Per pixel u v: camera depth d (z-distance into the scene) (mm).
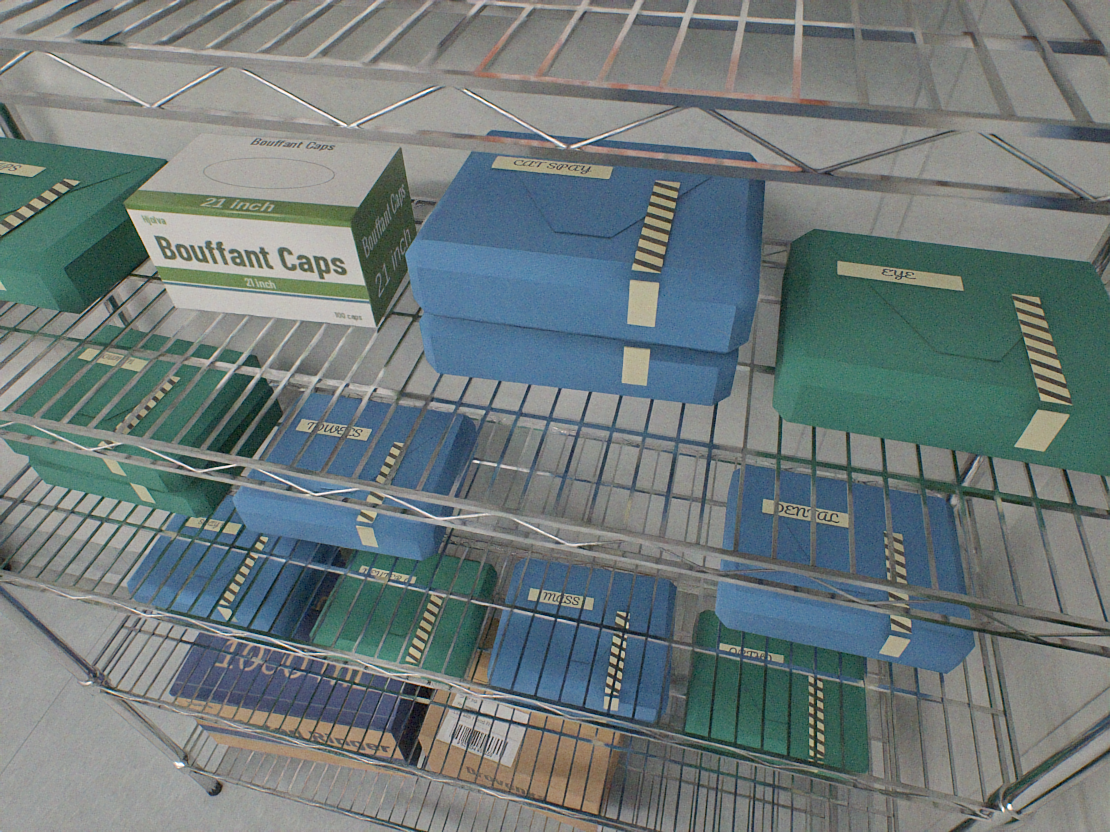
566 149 307
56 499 1661
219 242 615
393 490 528
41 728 1623
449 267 507
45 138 913
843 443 956
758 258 508
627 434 566
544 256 495
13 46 336
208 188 616
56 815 1499
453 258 506
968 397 500
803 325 548
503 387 1036
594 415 1032
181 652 1743
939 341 527
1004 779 708
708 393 554
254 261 623
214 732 1367
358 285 624
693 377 545
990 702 763
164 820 1489
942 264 594
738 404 952
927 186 282
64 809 1506
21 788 1536
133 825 1484
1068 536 847
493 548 1355
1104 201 271
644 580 1079
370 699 1231
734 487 856
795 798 1499
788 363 531
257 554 875
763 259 792
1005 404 495
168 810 1502
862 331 538
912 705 1245
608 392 573
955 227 716
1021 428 499
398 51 725
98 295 682
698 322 491
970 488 525
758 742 987
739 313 482
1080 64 595
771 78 659
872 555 775
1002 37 323
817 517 809
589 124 731
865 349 524
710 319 487
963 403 500
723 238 505
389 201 651
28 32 344
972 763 991
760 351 882
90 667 1117
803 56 640
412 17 344
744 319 490
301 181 622
